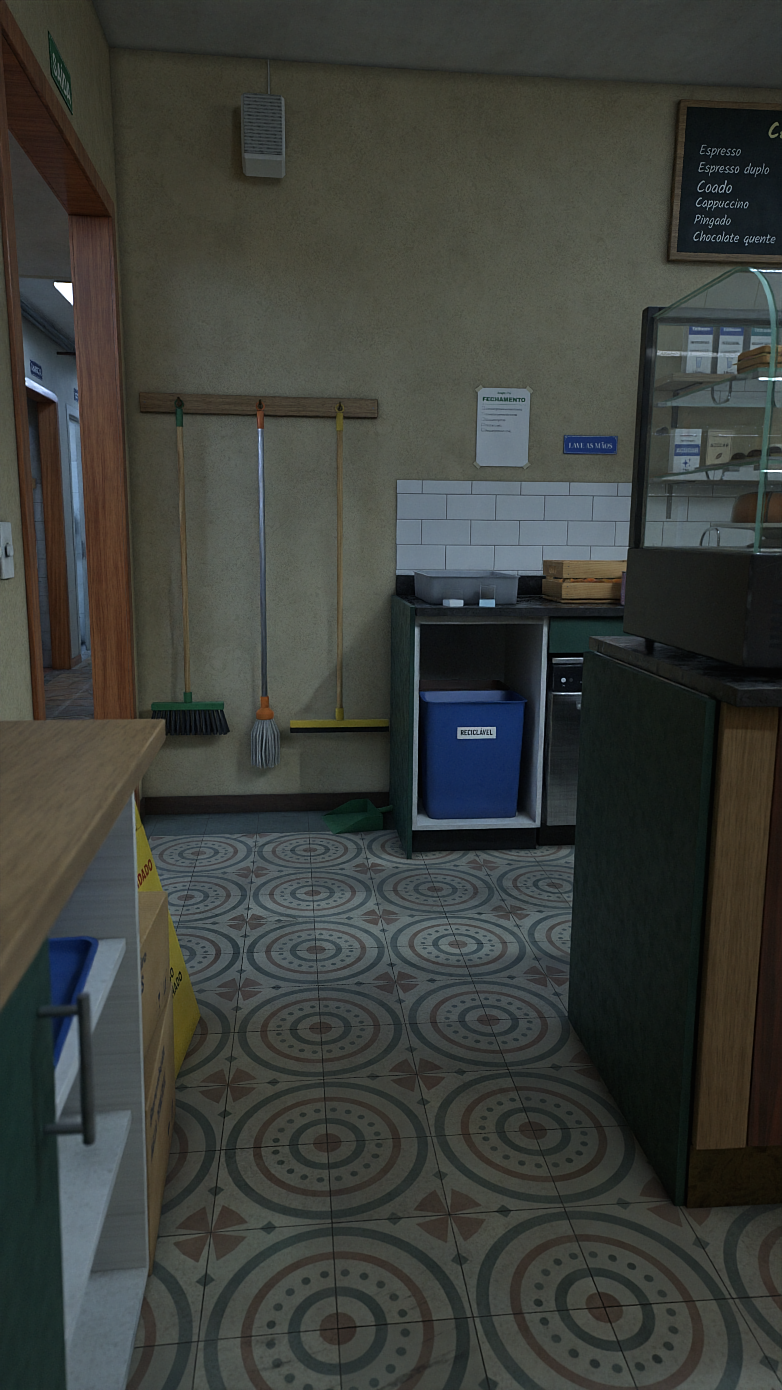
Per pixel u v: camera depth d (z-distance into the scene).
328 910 2.773
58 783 0.893
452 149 3.391
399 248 3.429
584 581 3.289
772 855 1.468
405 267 3.443
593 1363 1.289
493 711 3.215
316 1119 1.795
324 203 3.375
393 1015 2.178
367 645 3.671
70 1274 0.981
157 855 3.230
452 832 3.285
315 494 3.548
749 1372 1.282
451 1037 2.087
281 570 3.584
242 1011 2.191
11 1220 0.614
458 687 3.674
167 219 3.329
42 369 6.801
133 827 1.188
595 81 3.405
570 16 2.998
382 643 3.676
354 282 3.432
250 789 3.721
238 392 3.455
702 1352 1.309
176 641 3.588
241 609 3.594
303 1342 1.314
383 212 3.402
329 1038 2.077
